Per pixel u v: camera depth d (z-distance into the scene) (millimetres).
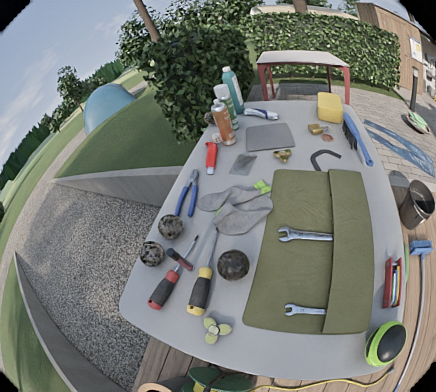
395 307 172
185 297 353
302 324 247
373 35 1007
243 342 263
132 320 342
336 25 1290
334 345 196
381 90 1858
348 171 387
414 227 655
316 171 440
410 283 515
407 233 703
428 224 611
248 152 573
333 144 484
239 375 595
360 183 354
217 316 310
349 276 252
